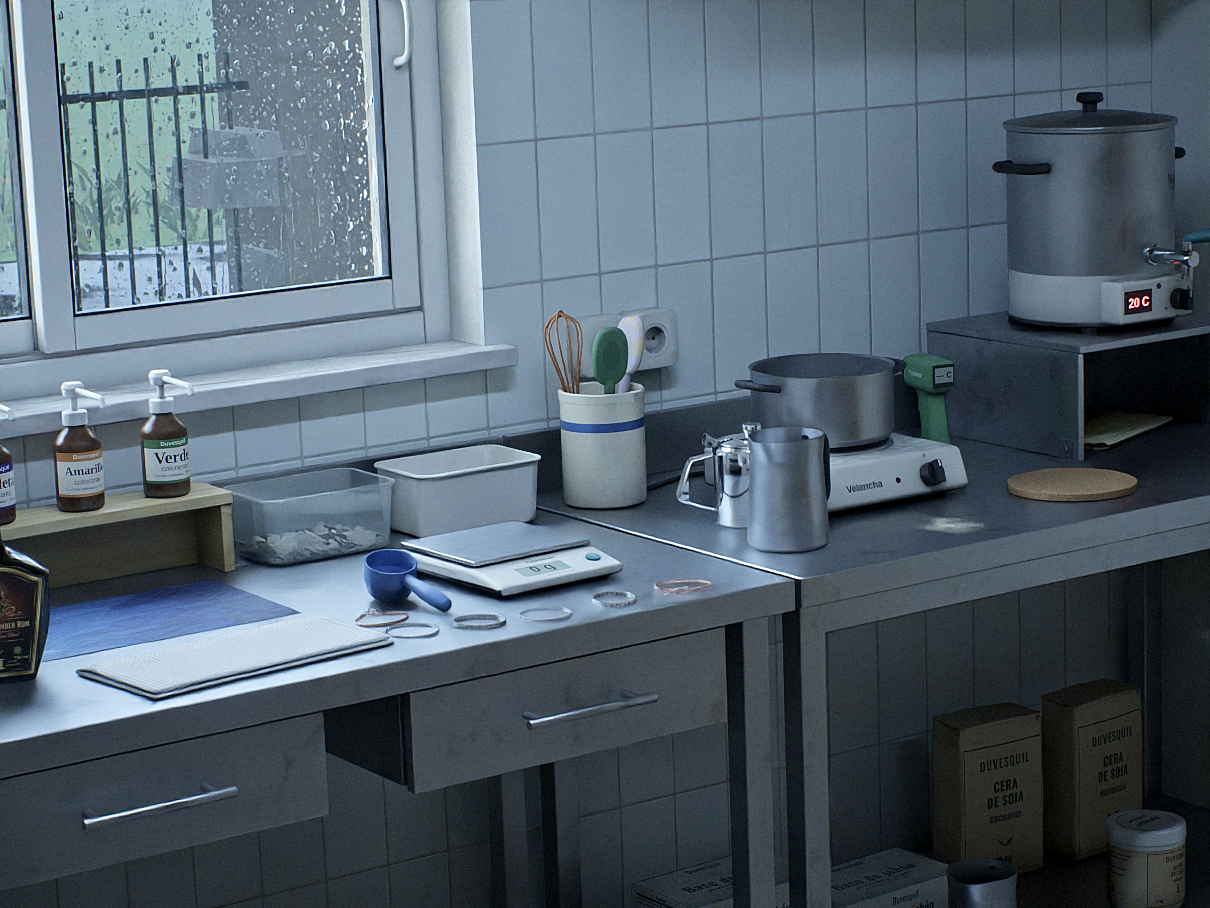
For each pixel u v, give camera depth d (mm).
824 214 4482
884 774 4705
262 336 4063
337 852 4144
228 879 4050
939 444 4136
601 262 4262
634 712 3562
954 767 4516
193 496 3776
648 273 4311
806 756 3749
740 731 3698
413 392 4112
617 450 4090
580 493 4109
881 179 4536
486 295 4158
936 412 4361
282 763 3294
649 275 4313
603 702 3534
